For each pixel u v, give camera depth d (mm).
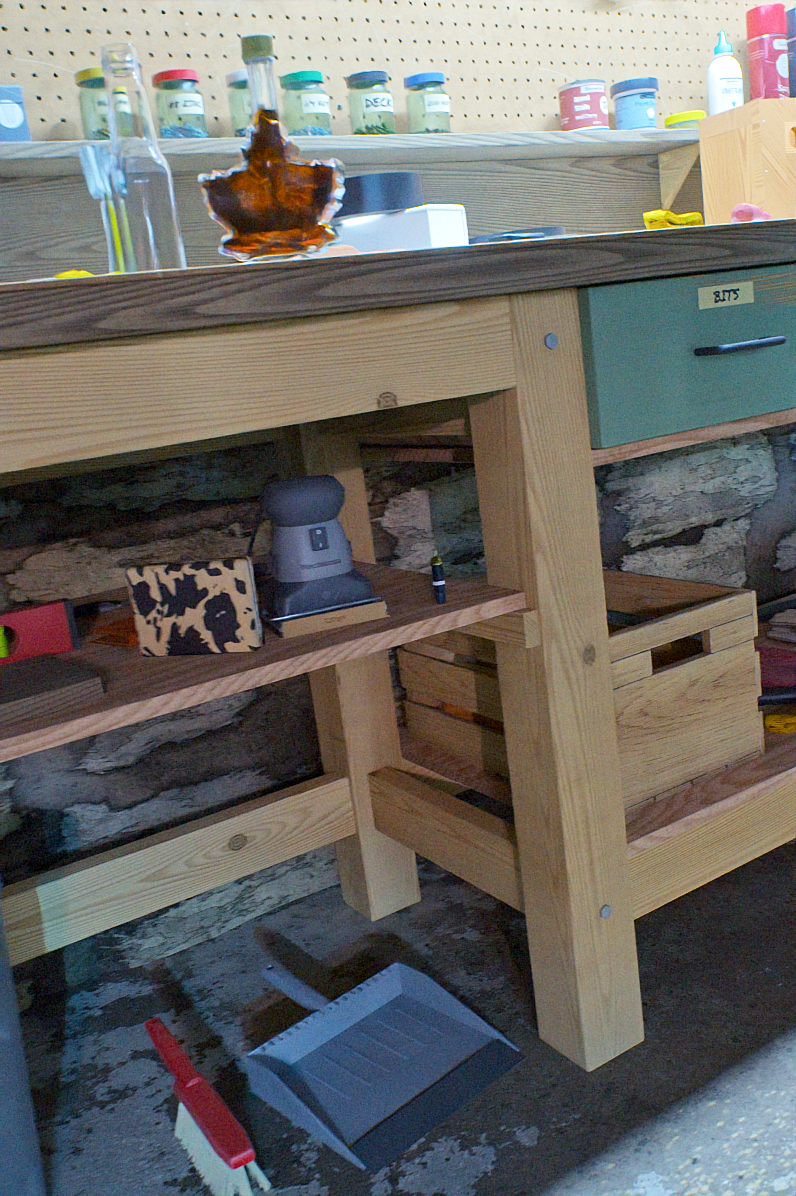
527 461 1109
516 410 1102
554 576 1145
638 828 1291
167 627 1067
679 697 1353
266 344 944
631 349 1140
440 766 1565
